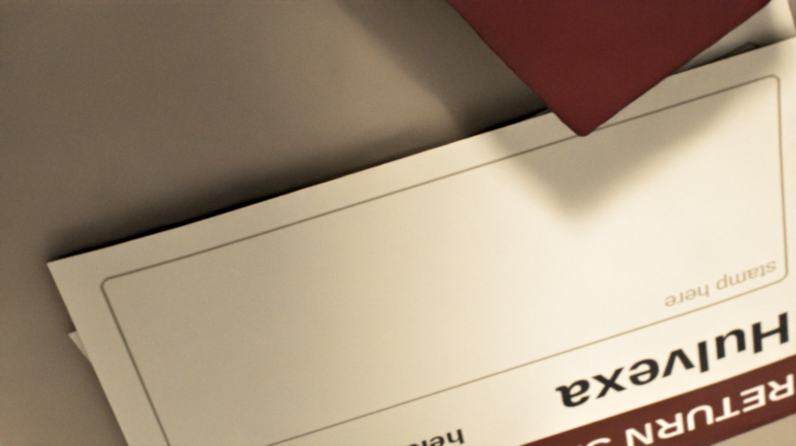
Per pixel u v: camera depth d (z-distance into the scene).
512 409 0.368
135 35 0.293
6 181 0.305
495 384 0.362
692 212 0.344
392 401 0.357
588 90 0.257
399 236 0.329
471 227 0.332
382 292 0.337
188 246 0.318
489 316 0.349
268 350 0.340
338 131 0.316
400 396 0.357
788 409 0.391
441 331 0.348
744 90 0.327
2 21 0.285
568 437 0.378
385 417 0.360
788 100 0.332
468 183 0.325
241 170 0.316
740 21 0.255
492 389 0.362
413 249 0.332
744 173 0.341
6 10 0.284
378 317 0.341
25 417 0.342
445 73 0.313
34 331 0.328
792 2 0.323
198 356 0.337
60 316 0.328
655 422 0.382
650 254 0.349
